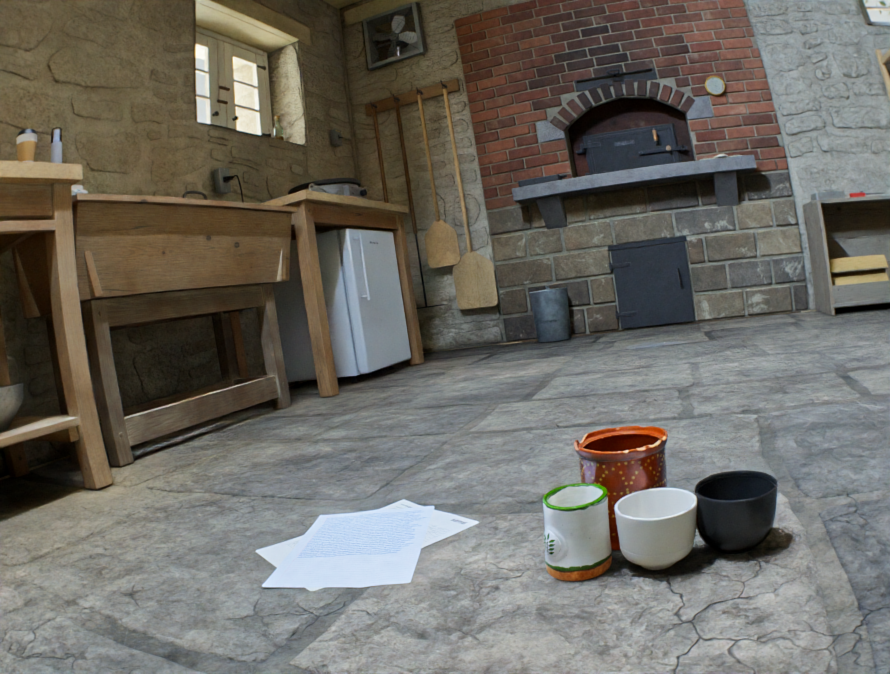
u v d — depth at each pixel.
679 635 0.508
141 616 0.671
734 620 0.505
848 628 0.423
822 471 0.815
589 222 3.636
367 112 4.054
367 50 3.988
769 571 0.577
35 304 1.680
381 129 4.075
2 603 0.672
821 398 1.241
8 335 1.700
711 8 3.073
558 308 3.567
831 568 0.539
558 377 2.232
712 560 0.642
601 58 3.416
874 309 2.762
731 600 0.543
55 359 1.710
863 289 2.663
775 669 0.407
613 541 0.734
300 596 0.725
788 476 0.844
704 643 0.482
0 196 1.139
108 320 1.656
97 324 1.601
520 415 1.670
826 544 0.596
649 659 0.481
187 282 1.941
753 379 1.611
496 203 3.832
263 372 3.094
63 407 1.727
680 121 3.470
